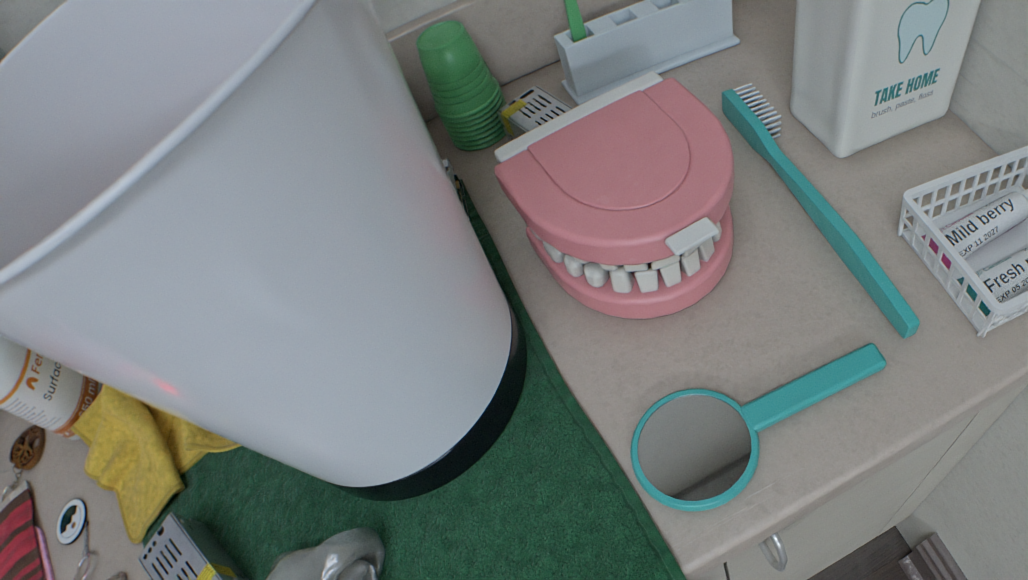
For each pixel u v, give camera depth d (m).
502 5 0.484
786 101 0.537
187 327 0.188
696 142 0.396
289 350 0.232
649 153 0.394
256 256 0.189
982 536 0.951
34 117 0.201
